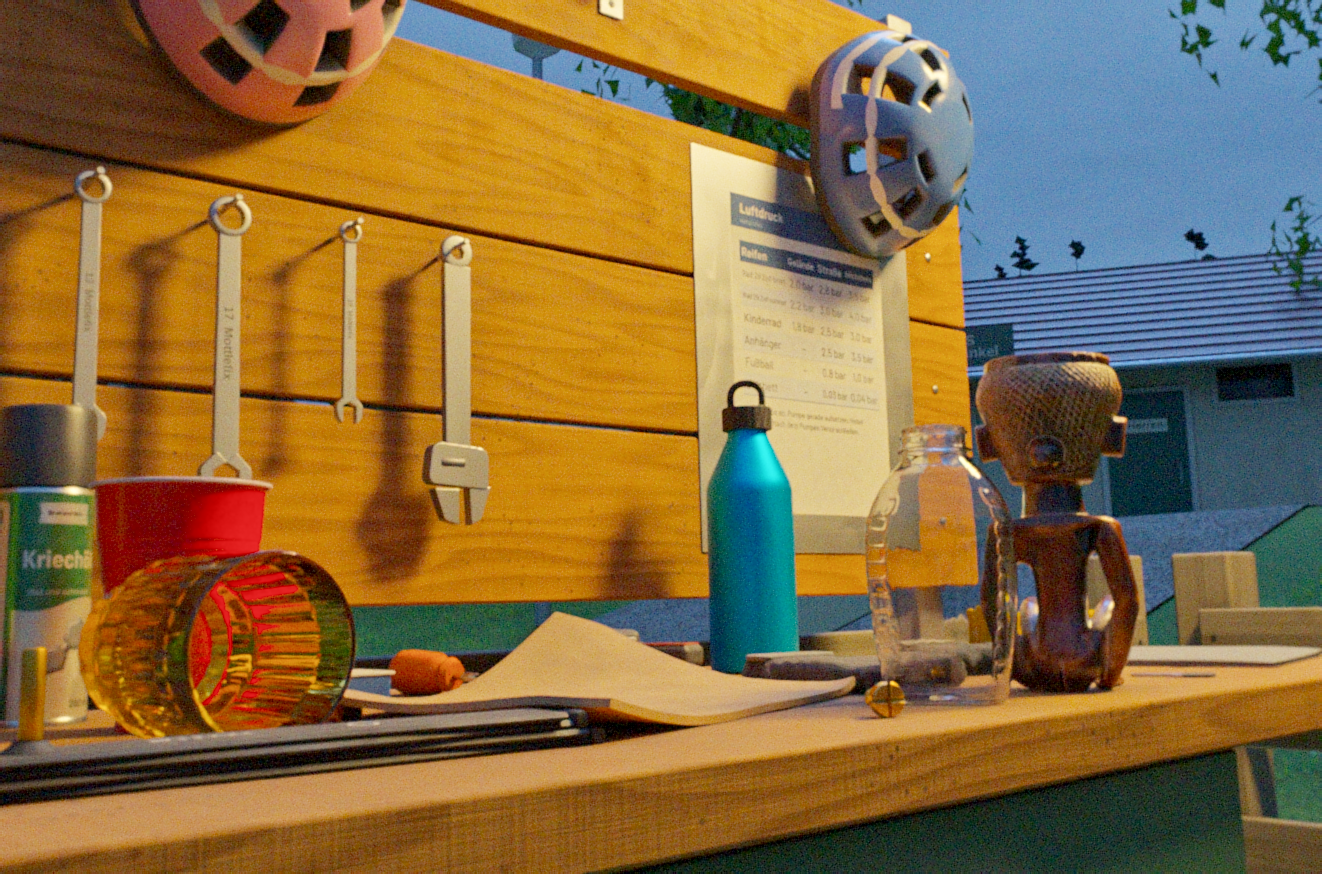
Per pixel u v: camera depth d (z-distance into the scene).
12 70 0.778
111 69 0.818
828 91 1.230
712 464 1.120
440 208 0.969
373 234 0.928
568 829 0.424
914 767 0.544
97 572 0.773
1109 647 0.746
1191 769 0.726
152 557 0.625
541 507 0.996
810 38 1.286
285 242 0.882
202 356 0.833
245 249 0.862
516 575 0.972
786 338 1.203
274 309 0.870
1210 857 0.728
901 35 1.258
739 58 1.213
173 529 0.627
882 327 1.301
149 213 0.822
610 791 0.438
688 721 0.580
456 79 0.994
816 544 1.195
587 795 0.431
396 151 0.950
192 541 0.630
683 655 0.939
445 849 0.394
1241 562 1.899
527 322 1.009
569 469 1.018
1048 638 0.746
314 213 0.899
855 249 1.271
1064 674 0.738
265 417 0.856
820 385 1.226
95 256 0.770
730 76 1.201
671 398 1.100
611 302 1.069
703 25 1.186
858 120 1.207
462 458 0.917
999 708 0.648
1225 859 0.738
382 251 0.931
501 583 0.962
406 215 0.950
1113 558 0.743
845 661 0.799
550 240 1.035
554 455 1.010
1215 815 0.737
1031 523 0.759
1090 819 0.653
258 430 0.852
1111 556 0.743
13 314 0.761
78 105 0.801
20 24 0.784
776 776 0.490
